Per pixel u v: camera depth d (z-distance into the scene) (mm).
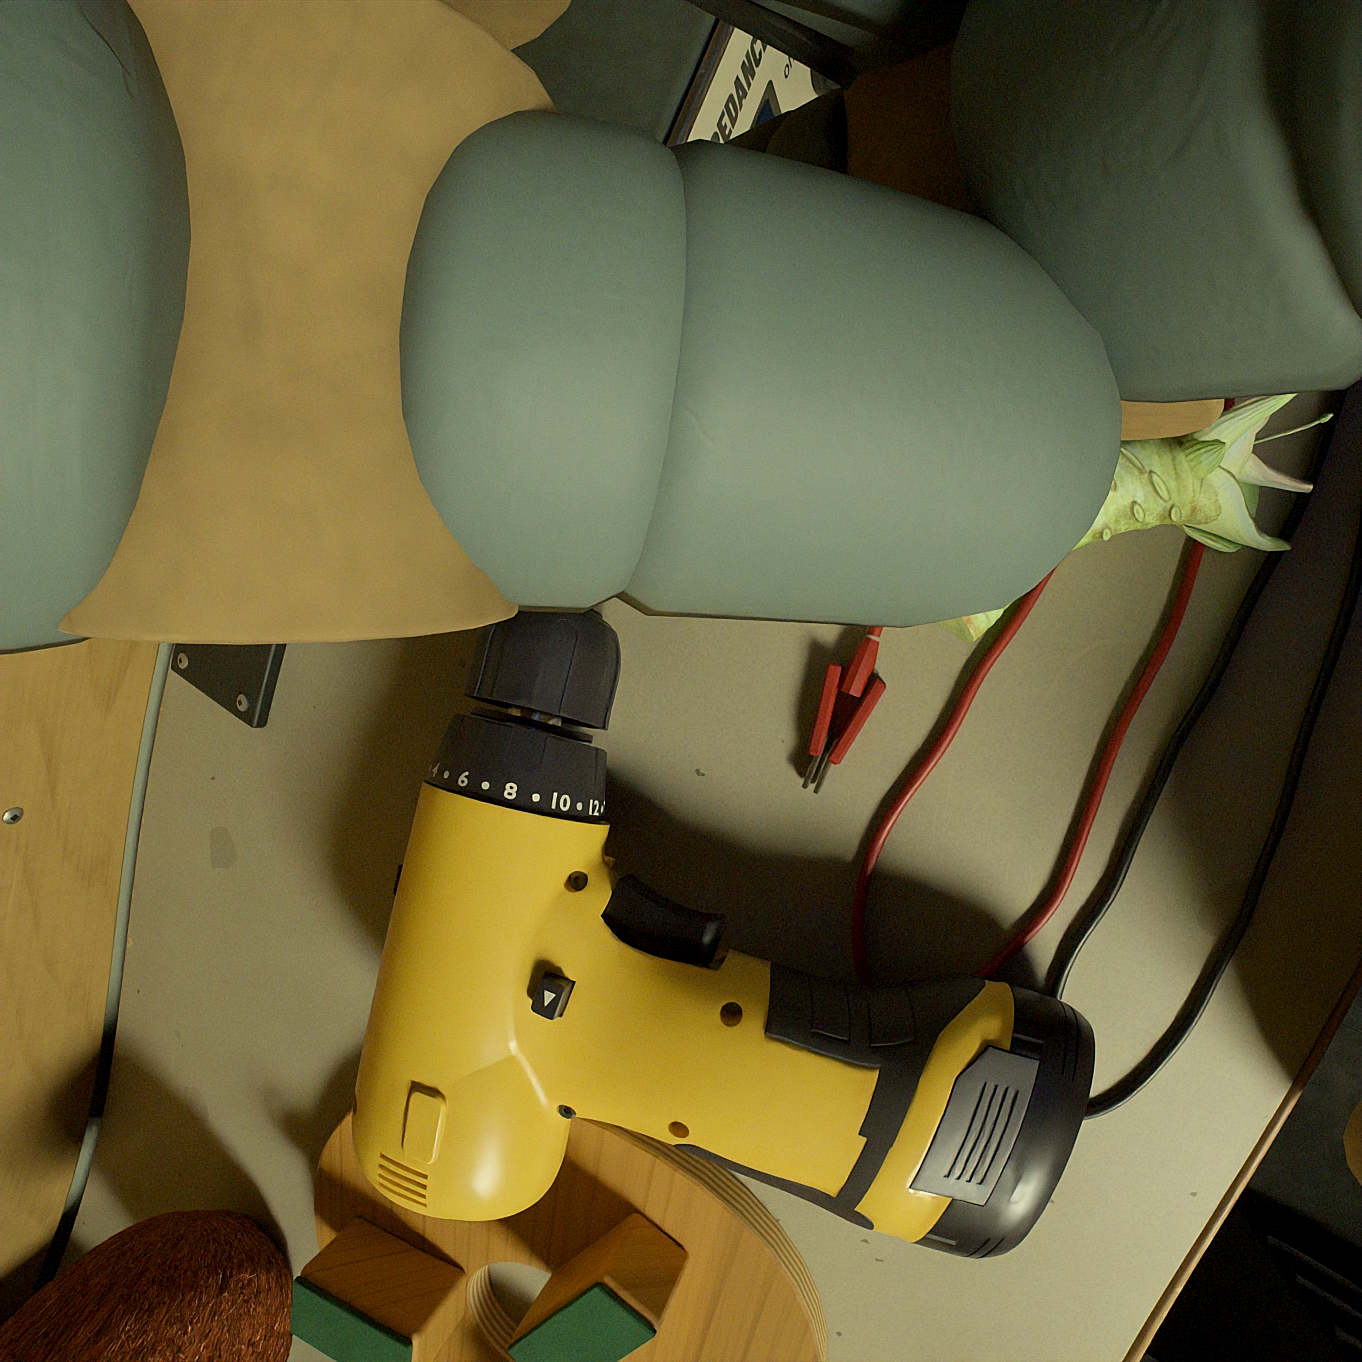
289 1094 270
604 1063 168
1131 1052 186
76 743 253
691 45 119
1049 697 193
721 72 121
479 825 173
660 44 121
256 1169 279
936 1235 151
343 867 256
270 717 265
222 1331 225
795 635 211
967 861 199
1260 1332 639
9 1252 301
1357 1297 733
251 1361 228
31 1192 297
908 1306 202
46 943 262
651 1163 208
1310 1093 848
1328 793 171
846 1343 208
